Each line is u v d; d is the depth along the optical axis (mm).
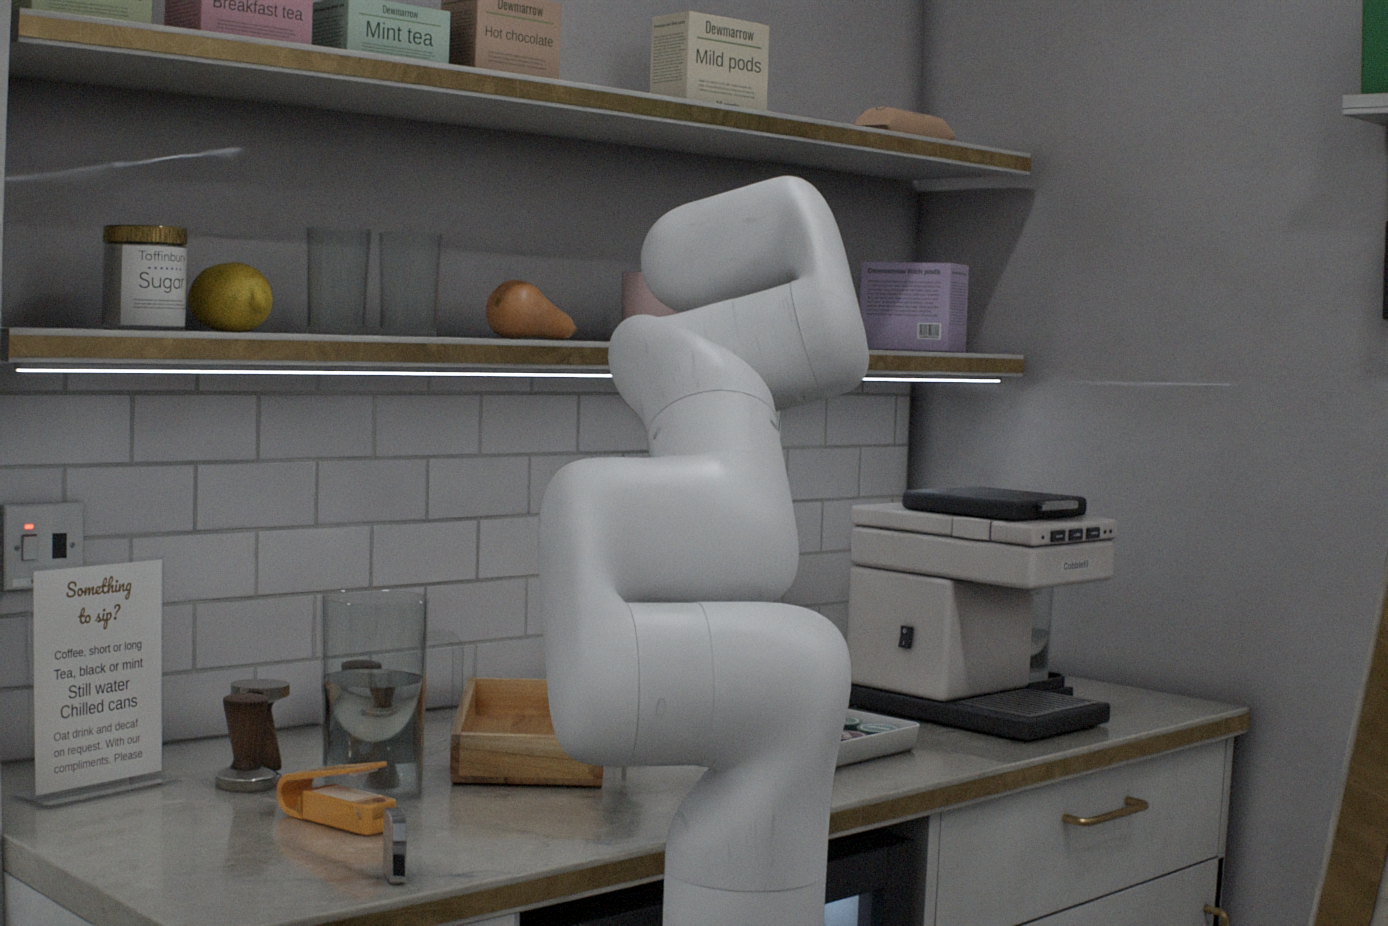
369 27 1887
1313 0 2263
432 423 2154
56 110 1823
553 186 2269
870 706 2253
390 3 1903
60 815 1632
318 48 1763
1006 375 2535
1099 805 2143
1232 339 2365
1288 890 2313
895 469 2724
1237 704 2368
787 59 2533
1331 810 2269
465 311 2192
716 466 1130
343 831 1630
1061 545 2115
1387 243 2146
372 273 2099
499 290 2085
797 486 2583
